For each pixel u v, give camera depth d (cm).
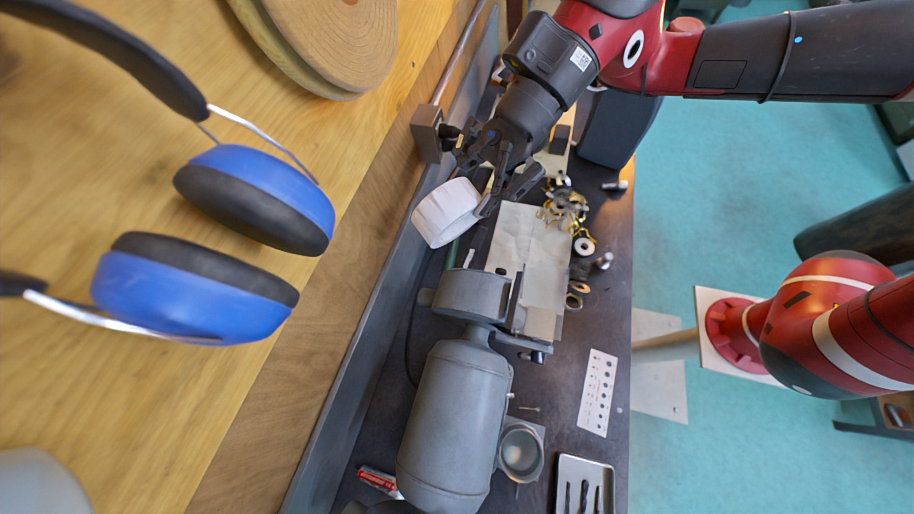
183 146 19.2
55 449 16.2
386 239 55.3
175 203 19.4
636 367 137.9
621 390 58.0
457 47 68.4
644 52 35.0
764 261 157.7
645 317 148.0
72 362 16.2
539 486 52.1
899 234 120.5
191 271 13.7
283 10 19.5
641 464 122.3
